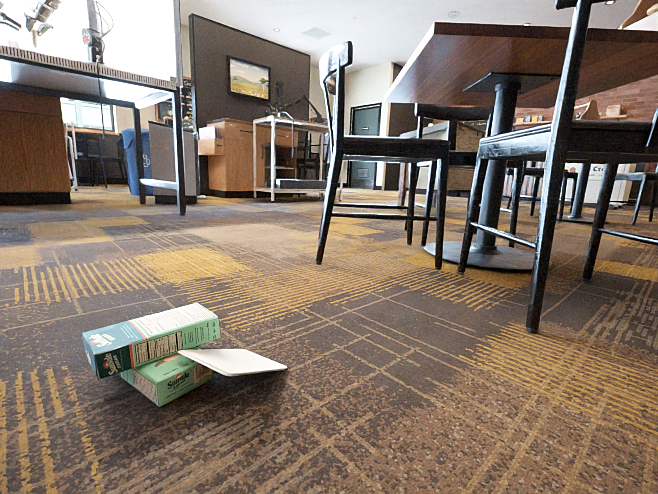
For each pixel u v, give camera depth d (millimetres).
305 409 468
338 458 389
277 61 4568
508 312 849
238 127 3850
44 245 1334
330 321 753
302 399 488
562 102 683
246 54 4256
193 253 1308
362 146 1150
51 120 2527
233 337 662
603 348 681
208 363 458
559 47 947
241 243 1527
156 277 1003
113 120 5924
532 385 546
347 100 8936
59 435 405
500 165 1340
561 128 690
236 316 758
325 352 620
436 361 606
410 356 619
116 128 5878
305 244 1565
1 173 2396
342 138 1142
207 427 428
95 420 431
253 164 4065
